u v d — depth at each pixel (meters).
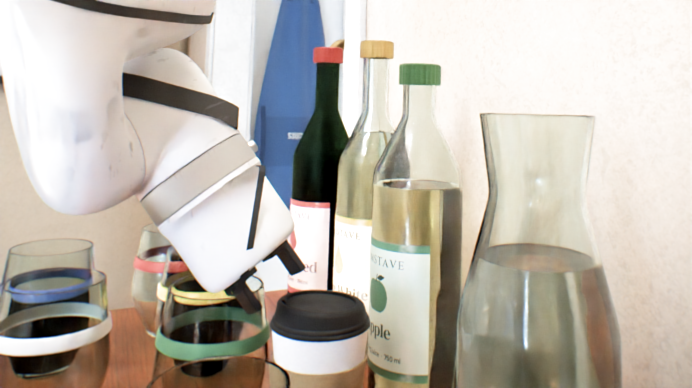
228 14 2.028
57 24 0.308
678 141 0.454
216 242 0.383
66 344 0.414
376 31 0.924
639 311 0.473
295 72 2.164
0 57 0.339
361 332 0.390
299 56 2.174
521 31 0.623
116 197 0.363
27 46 0.314
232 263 0.382
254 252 0.388
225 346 0.408
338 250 0.594
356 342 0.388
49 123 0.328
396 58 0.860
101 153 0.339
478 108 0.679
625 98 0.500
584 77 0.542
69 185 0.344
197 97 0.401
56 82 0.317
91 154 0.336
